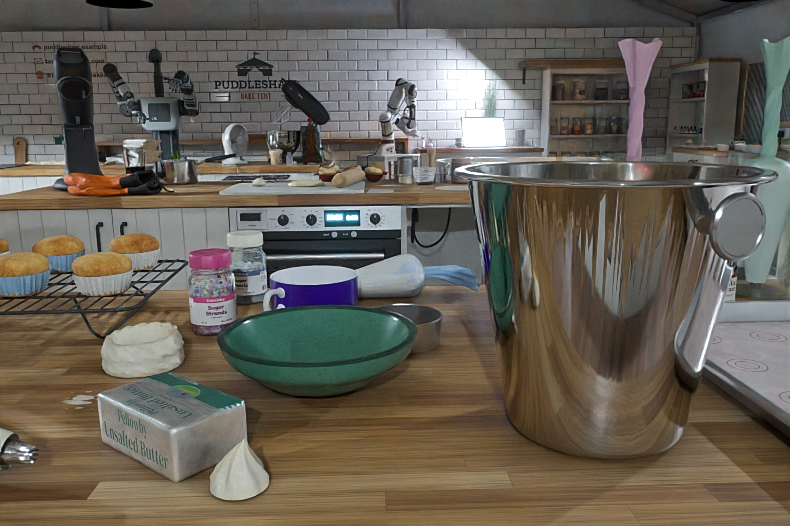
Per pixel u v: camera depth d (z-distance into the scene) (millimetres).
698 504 419
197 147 6920
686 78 6812
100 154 2769
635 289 418
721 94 6111
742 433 513
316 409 565
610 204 400
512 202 435
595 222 407
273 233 2360
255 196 2317
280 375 533
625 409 450
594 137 7015
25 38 6657
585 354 441
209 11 6822
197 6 6810
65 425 540
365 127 6933
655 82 6933
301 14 6856
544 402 472
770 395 569
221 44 6726
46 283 767
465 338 748
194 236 2353
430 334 708
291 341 668
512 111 6947
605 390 446
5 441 450
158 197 2308
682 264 414
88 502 429
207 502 427
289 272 841
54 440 514
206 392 500
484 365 664
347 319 686
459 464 471
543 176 587
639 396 447
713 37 6691
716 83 6090
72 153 2693
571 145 7024
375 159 6065
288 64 6785
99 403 501
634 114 6790
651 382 444
